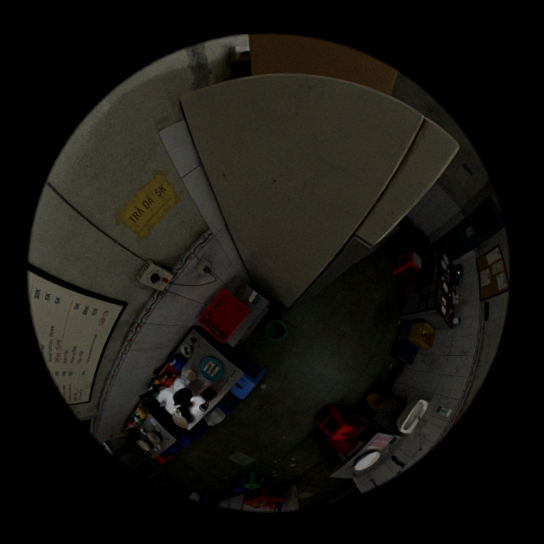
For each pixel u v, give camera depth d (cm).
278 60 7.7
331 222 30.8
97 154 11.1
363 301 178.4
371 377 139.4
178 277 70.6
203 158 36.5
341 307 177.4
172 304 76.9
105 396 35.5
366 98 6.6
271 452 103.5
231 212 59.3
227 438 113.6
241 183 38.6
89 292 25.7
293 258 58.7
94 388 27.4
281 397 140.1
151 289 56.7
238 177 36.8
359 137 12.3
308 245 44.6
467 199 78.3
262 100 13.6
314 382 145.4
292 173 26.0
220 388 93.1
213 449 102.2
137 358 63.8
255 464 91.7
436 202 148.7
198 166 42.7
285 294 120.4
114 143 13.4
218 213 69.6
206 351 104.5
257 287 190.6
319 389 141.3
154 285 52.7
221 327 115.0
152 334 70.8
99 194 18.5
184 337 112.2
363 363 148.5
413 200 13.7
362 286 185.8
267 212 43.8
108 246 29.1
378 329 162.9
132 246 38.3
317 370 151.2
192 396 87.5
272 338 154.1
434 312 101.3
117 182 21.8
